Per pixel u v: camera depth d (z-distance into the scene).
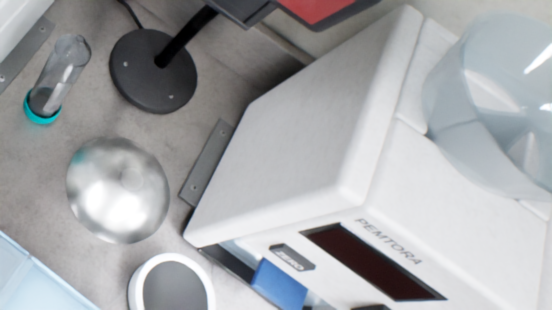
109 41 0.473
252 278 0.406
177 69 0.459
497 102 0.313
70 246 0.391
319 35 0.434
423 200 0.265
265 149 0.370
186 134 0.455
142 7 0.498
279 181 0.317
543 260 0.272
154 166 0.409
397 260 0.273
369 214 0.257
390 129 0.281
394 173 0.267
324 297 0.350
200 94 0.475
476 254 0.260
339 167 0.266
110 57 0.463
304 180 0.290
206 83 0.482
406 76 0.300
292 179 0.303
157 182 0.402
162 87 0.450
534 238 0.273
